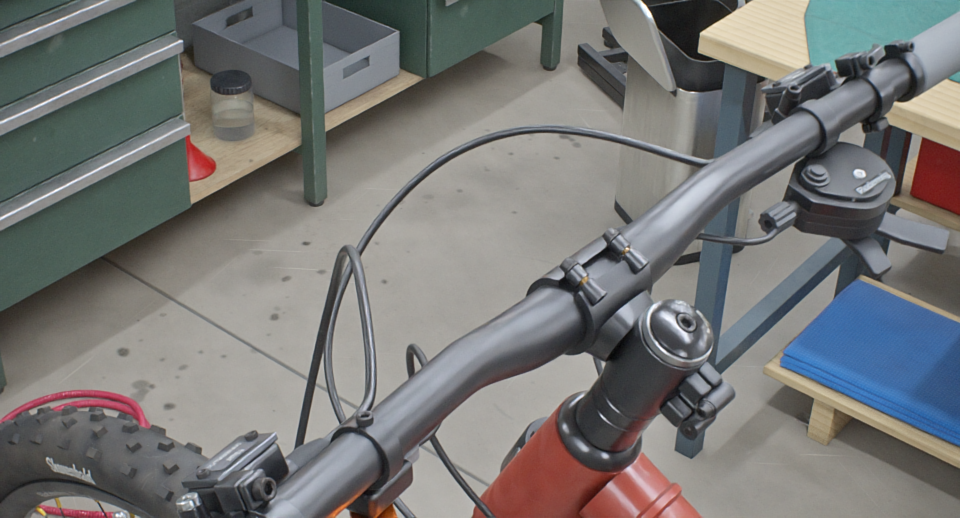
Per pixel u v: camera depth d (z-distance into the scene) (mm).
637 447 747
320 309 3137
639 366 688
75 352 2996
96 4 2660
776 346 3076
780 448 2818
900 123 2145
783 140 785
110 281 3198
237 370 2965
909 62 843
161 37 2863
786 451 2812
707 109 3094
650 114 3215
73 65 2715
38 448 1136
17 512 1257
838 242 3036
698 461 2783
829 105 809
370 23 3610
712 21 3303
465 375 621
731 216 2497
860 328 2901
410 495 2690
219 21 3639
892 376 2779
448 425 2849
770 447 2820
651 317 682
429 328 3094
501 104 3881
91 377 2933
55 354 2989
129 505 1095
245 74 3332
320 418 2855
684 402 706
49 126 2725
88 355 2989
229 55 3529
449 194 3518
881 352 2842
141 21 2806
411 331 3084
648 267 716
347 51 3707
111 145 2867
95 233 2922
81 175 2797
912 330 2901
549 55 4010
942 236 824
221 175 3237
